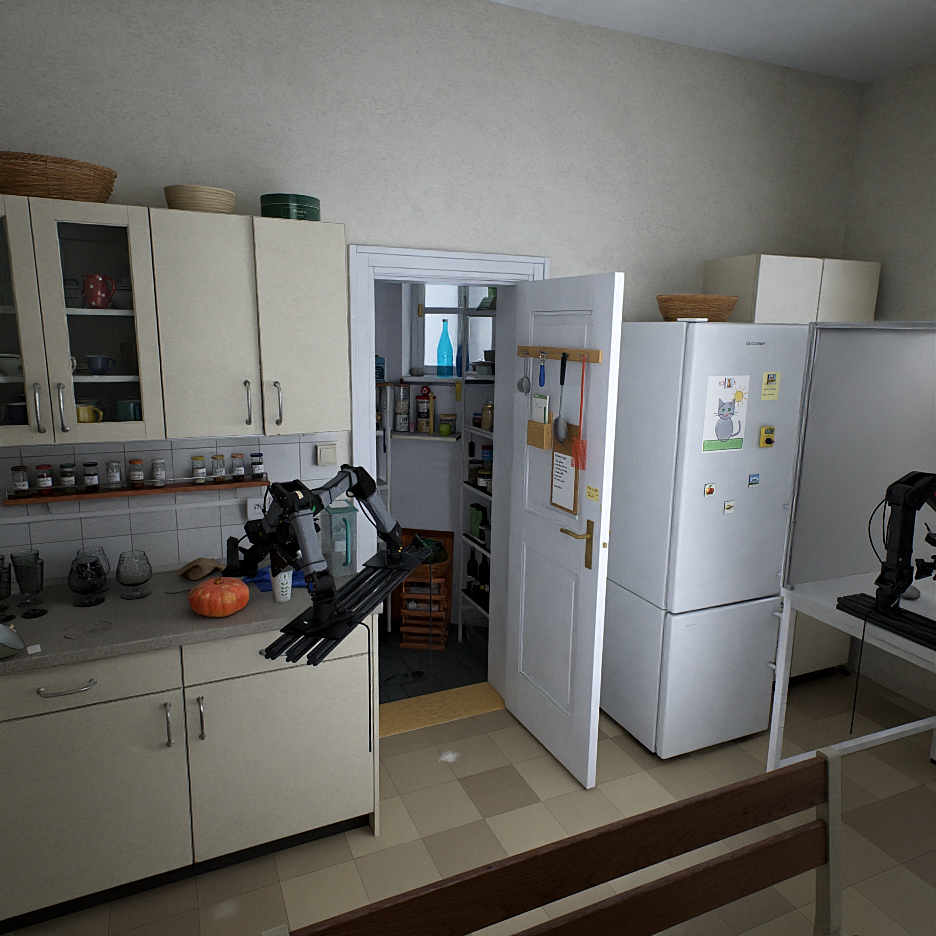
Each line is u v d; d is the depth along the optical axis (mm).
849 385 2441
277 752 2299
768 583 2974
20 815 2012
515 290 3049
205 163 2409
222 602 2161
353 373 2730
